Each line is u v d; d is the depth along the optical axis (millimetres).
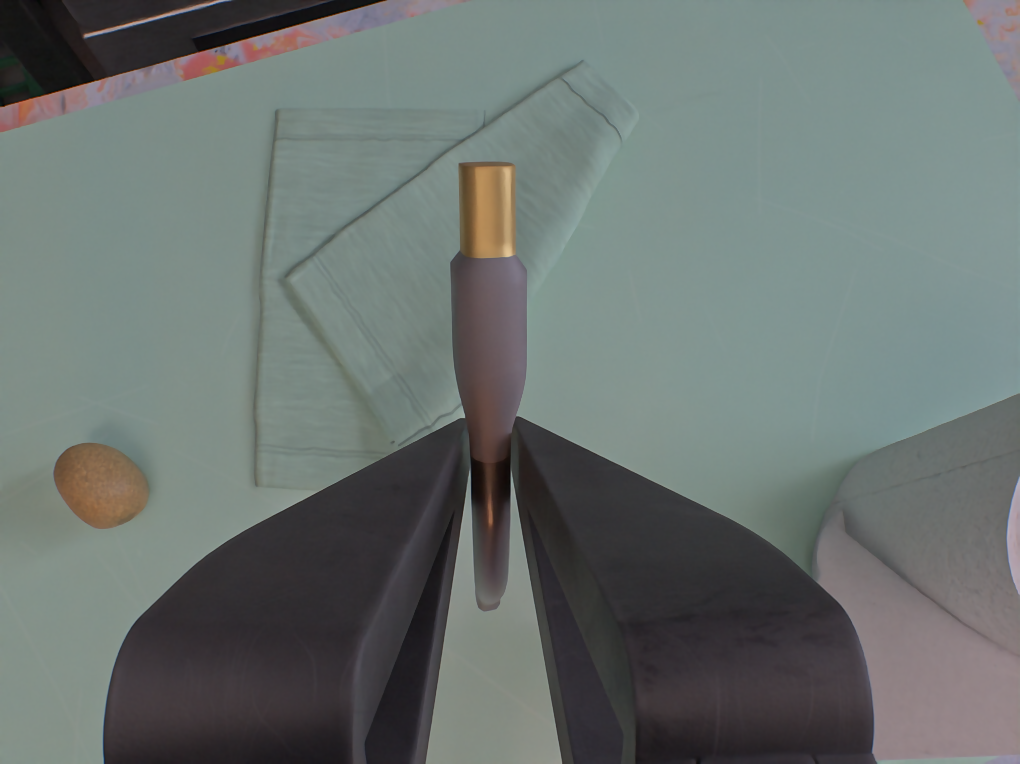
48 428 518
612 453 529
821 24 612
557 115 573
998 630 344
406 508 101
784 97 596
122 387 526
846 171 584
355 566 85
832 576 415
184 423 522
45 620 491
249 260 550
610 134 565
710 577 81
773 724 70
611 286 556
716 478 527
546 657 119
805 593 77
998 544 329
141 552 502
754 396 542
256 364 533
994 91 605
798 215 574
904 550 403
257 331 539
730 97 595
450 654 495
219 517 509
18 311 536
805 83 600
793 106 595
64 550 501
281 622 73
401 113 577
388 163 567
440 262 545
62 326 534
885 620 382
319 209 557
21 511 505
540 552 124
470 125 577
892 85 602
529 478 124
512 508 518
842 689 70
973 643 352
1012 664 341
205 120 574
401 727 105
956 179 586
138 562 501
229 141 571
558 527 101
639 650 71
